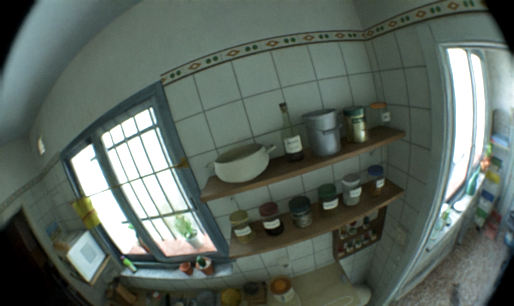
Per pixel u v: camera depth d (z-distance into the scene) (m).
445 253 0.836
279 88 0.599
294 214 0.611
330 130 0.502
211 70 0.560
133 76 0.526
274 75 0.584
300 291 0.800
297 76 0.590
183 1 0.454
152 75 0.538
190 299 0.831
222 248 0.782
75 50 0.375
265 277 0.902
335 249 0.810
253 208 0.735
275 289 0.758
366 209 0.584
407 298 0.780
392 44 0.422
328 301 0.671
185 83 0.564
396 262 0.650
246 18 0.509
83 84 0.483
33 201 0.407
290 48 0.557
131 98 0.541
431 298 0.565
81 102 0.508
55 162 0.556
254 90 0.595
